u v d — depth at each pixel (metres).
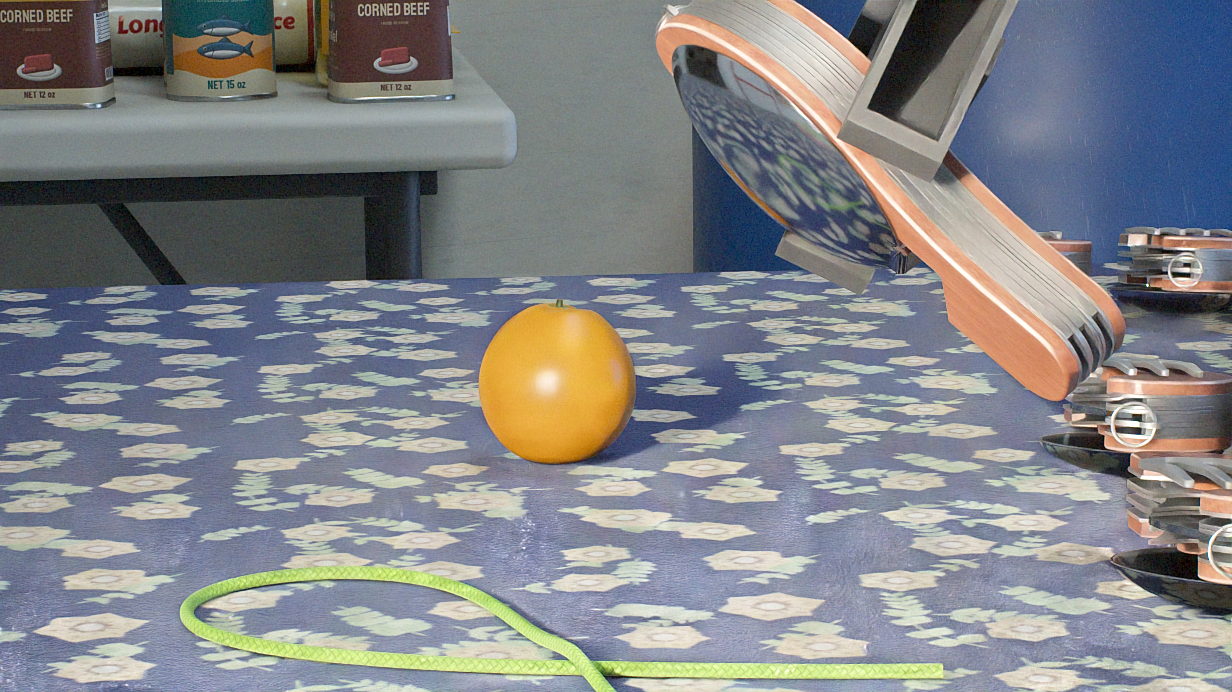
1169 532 0.804
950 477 0.945
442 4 2.071
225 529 0.888
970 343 1.185
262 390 1.106
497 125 2.029
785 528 0.880
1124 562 0.799
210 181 2.088
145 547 0.867
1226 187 2.092
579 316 0.954
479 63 2.651
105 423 1.048
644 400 1.077
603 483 0.943
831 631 0.768
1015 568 0.830
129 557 0.855
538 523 0.890
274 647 0.750
